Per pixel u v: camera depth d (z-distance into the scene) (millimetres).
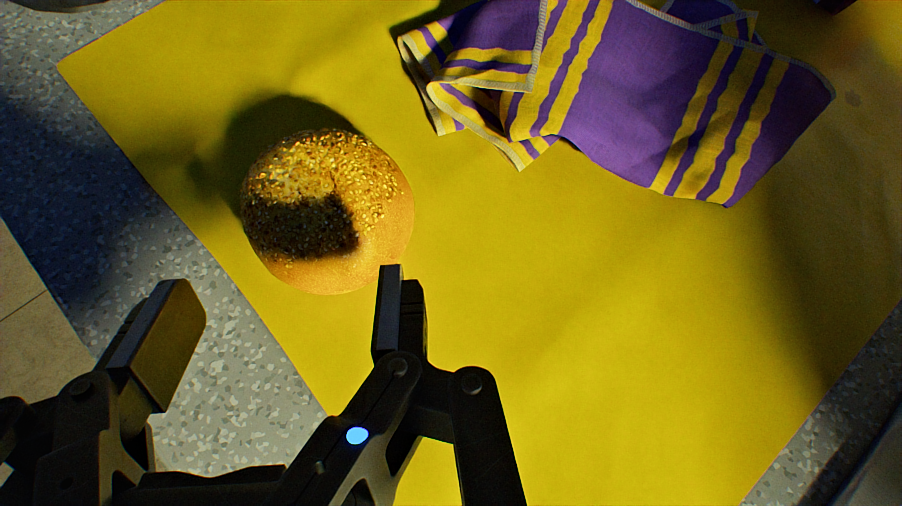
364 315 211
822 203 241
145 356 133
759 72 239
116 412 118
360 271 196
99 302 208
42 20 254
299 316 209
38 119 235
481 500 95
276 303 210
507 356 208
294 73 248
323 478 94
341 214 188
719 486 196
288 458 192
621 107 228
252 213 192
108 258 214
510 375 204
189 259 216
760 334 218
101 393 118
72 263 213
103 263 213
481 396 113
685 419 204
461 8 270
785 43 275
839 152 252
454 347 209
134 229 219
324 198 189
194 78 246
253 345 205
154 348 137
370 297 214
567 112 213
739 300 222
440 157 238
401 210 201
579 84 222
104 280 211
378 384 117
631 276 221
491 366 206
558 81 221
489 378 117
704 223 232
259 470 104
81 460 100
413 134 242
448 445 194
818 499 197
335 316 210
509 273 221
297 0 266
